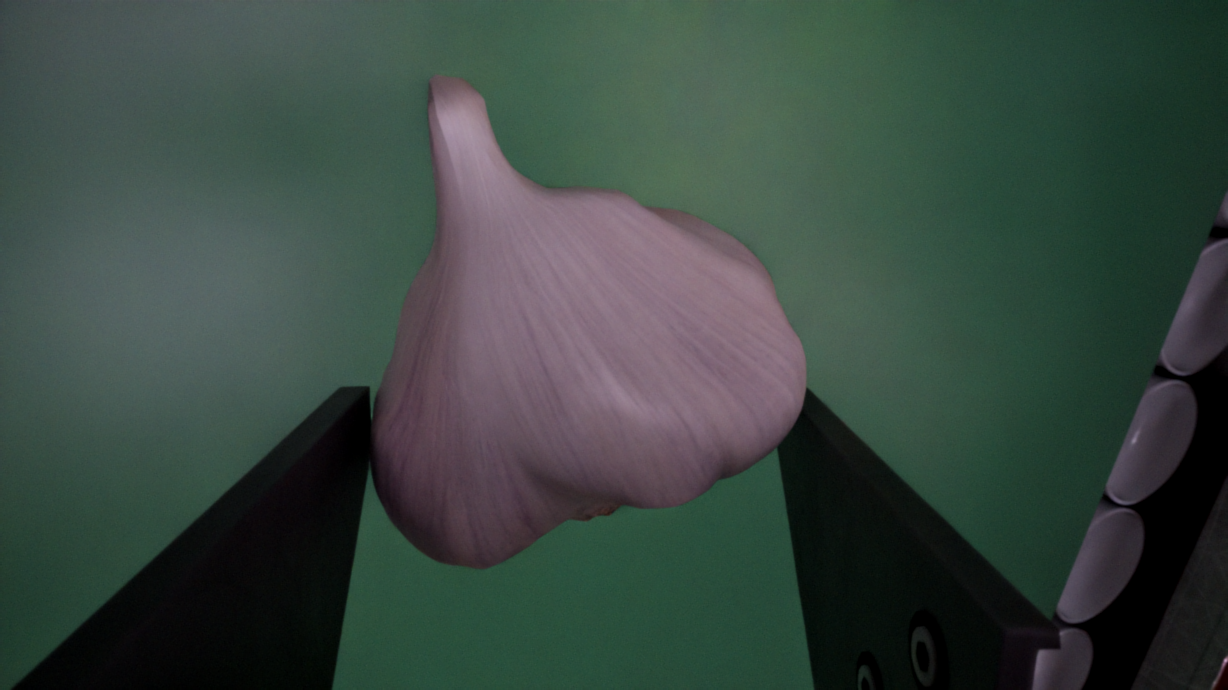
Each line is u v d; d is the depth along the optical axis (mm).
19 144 298
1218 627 703
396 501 118
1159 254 616
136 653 63
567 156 389
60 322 322
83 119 304
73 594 357
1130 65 536
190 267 335
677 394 102
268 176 336
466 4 348
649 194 415
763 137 433
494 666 470
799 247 467
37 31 290
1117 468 863
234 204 334
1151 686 747
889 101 461
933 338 540
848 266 488
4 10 284
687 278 111
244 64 320
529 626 471
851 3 430
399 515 119
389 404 118
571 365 99
